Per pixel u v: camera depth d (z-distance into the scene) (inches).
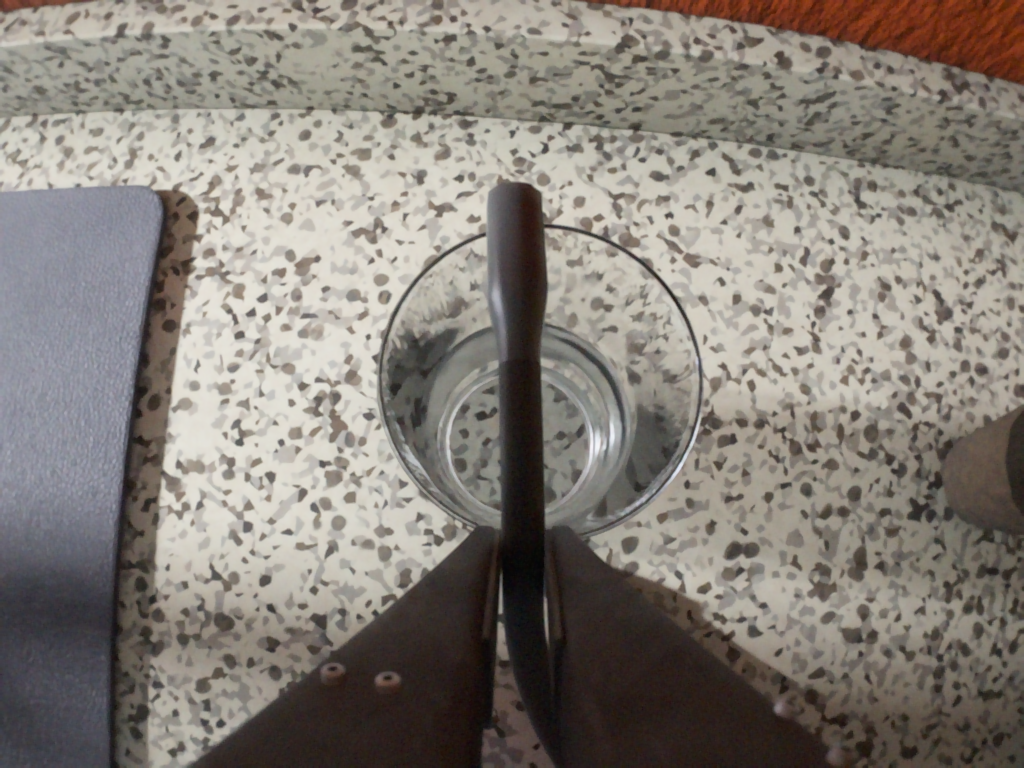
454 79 10.53
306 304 10.71
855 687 9.67
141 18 9.37
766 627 9.85
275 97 11.12
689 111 10.87
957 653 9.80
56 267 10.54
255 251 10.89
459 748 2.59
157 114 11.42
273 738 2.51
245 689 9.41
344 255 10.91
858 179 11.58
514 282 4.97
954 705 9.61
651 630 3.46
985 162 10.96
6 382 10.08
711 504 10.24
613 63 9.87
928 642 9.84
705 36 9.53
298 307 10.70
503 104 11.12
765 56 9.50
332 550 9.91
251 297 10.71
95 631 9.30
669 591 9.94
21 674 9.07
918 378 10.79
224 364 10.46
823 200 11.45
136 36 9.39
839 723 9.54
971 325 11.05
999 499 8.72
